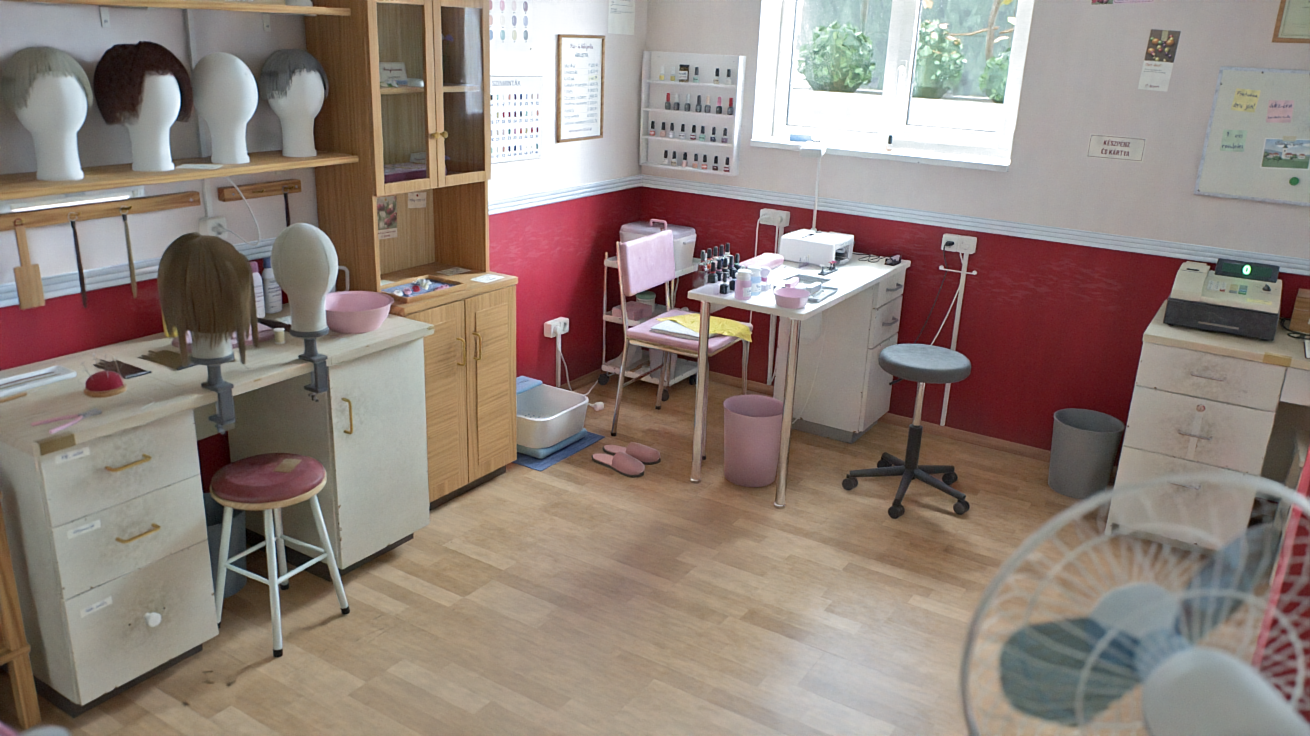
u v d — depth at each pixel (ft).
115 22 8.708
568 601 9.951
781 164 14.852
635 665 8.991
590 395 15.555
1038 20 12.498
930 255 13.976
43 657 7.975
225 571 9.141
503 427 12.266
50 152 7.929
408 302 10.588
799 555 11.012
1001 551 11.276
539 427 12.927
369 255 10.567
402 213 11.867
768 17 14.647
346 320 9.653
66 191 7.811
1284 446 12.080
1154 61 11.925
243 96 9.040
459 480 11.773
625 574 10.486
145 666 8.234
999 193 13.267
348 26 9.909
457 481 11.746
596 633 9.443
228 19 9.596
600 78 14.740
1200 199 12.025
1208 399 10.785
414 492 10.567
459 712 8.286
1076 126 12.563
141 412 7.667
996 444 14.086
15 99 7.676
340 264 10.852
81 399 7.874
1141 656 3.328
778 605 10.029
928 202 13.808
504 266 13.789
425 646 9.143
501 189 13.415
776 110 15.396
